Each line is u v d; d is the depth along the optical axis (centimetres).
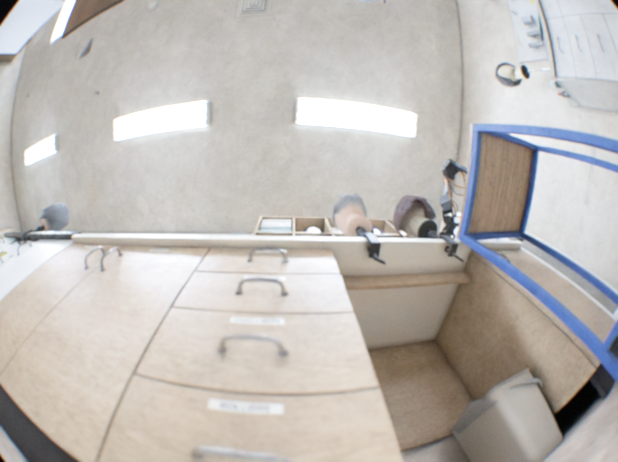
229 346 37.1
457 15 147.8
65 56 103.0
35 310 27.6
